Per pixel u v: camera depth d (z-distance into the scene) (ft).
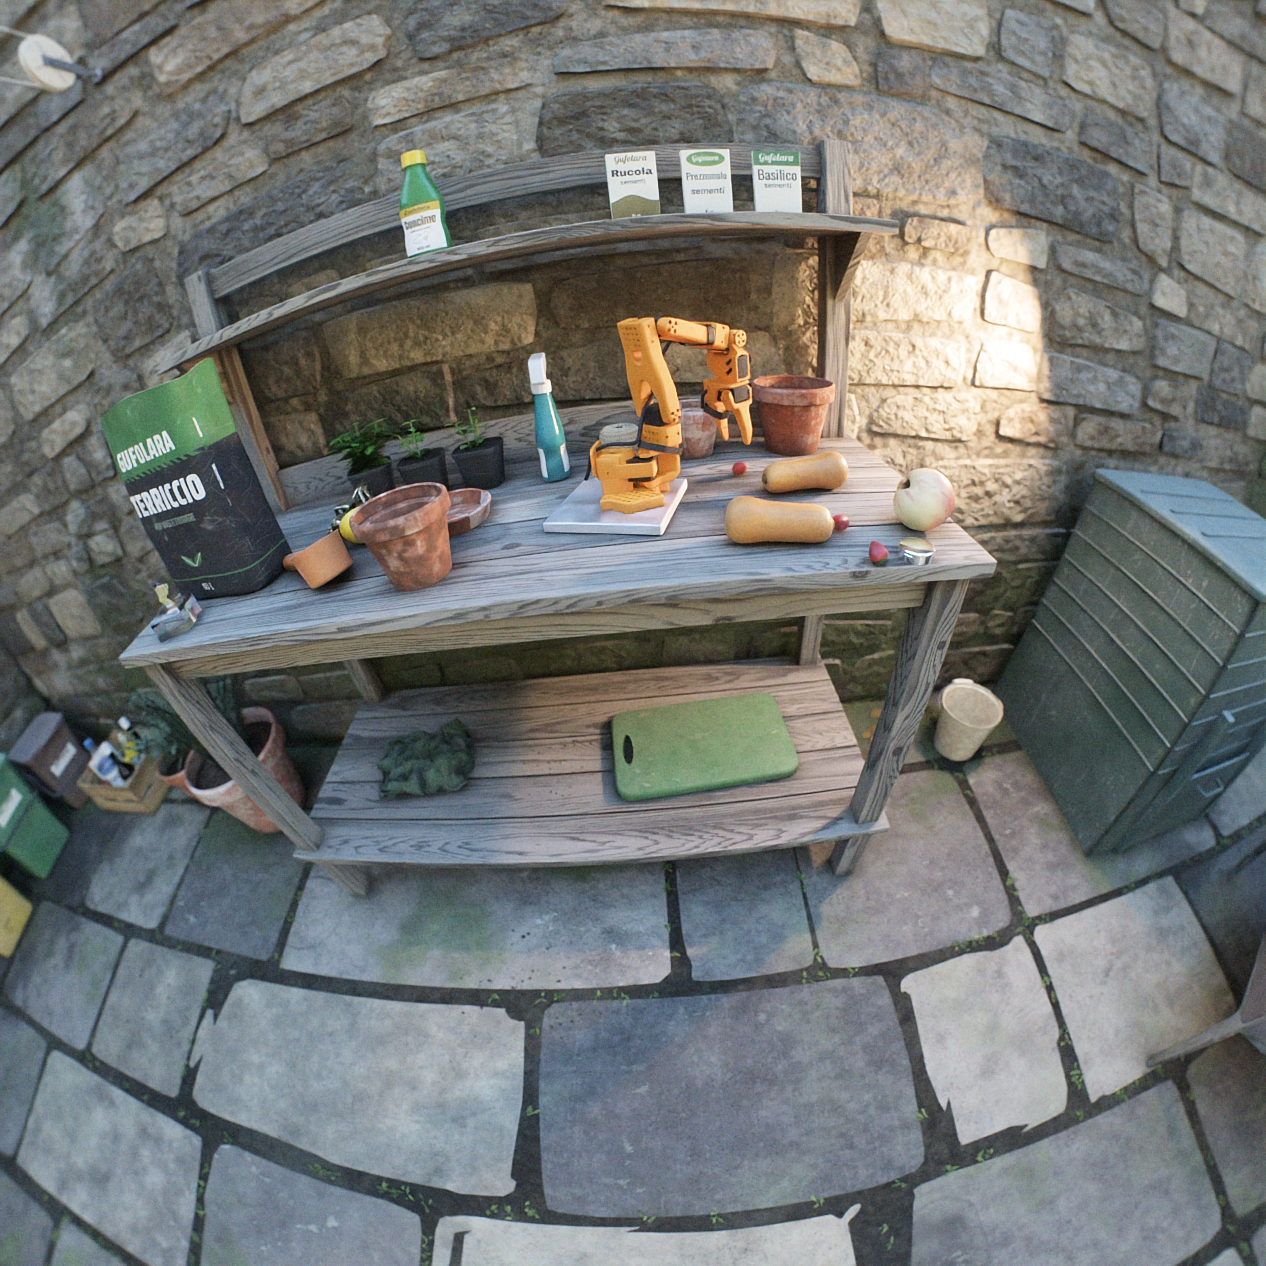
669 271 2.605
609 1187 2.104
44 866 3.563
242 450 1.994
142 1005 2.707
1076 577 3.454
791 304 2.723
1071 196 1.970
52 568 3.424
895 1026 2.686
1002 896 3.224
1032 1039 2.357
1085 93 1.411
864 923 3.296
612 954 3.345
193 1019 2.730
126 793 4.158
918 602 2.075
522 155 2.109
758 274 2.627
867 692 4.952
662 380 1.949
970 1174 1.795
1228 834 2.935
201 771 3.934
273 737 4.026
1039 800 3.790
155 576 3.696
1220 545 2.101
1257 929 2.175
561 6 1.453
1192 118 1.205
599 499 2.394
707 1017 2.935
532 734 4.045
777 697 4.106
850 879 3.584
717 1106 2.469
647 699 4.236
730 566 1.905
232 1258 1.296
